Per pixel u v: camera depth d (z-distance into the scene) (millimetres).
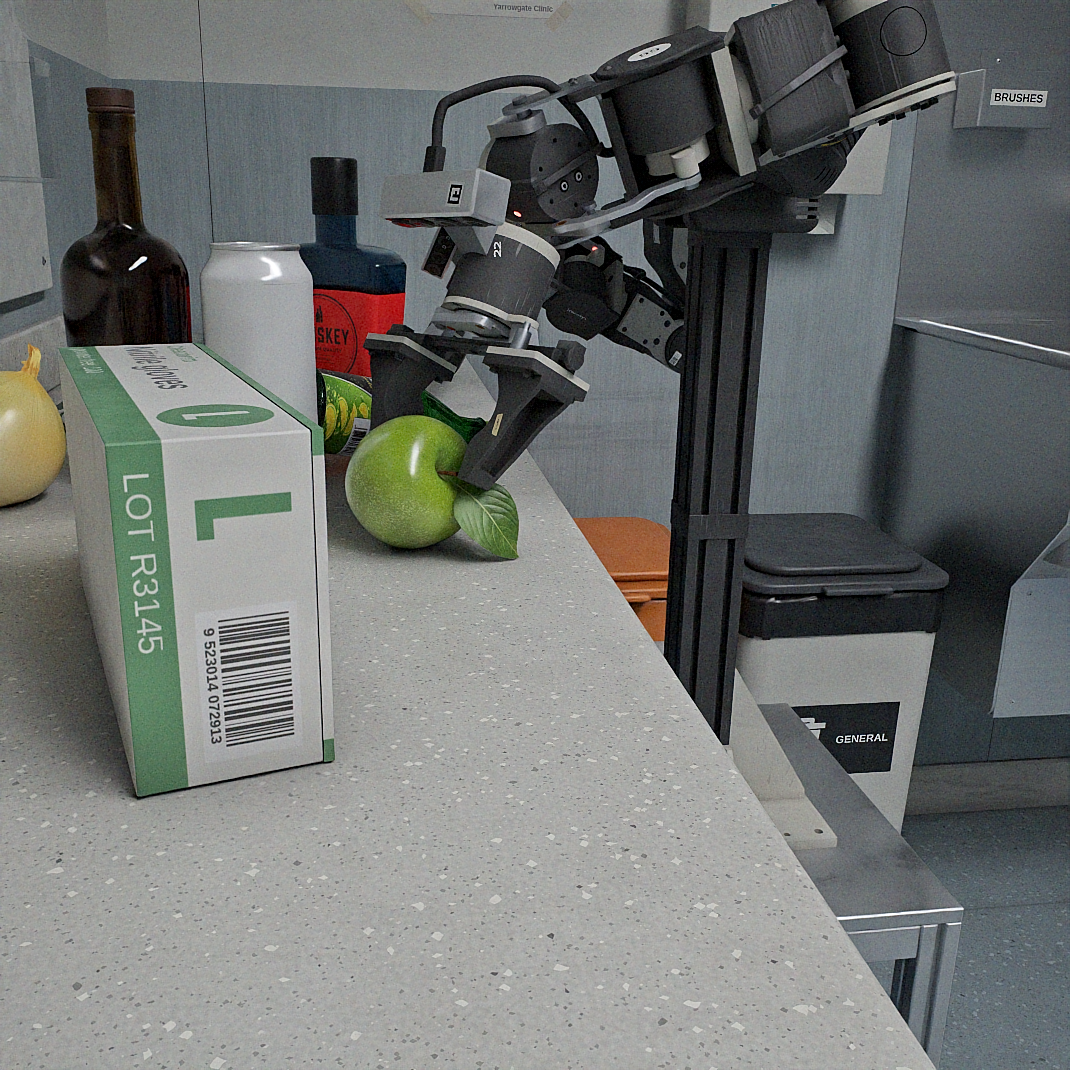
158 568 362
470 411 1090
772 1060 272
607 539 1642
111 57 1531
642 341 1194
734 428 1067
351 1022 282
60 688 467
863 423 1857
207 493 362
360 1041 276
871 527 1733
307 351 667
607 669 498
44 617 544
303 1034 278
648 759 418
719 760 419
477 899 332
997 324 1733
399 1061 270
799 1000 293
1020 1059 1497
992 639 1580
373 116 1603
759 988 297
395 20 1570
